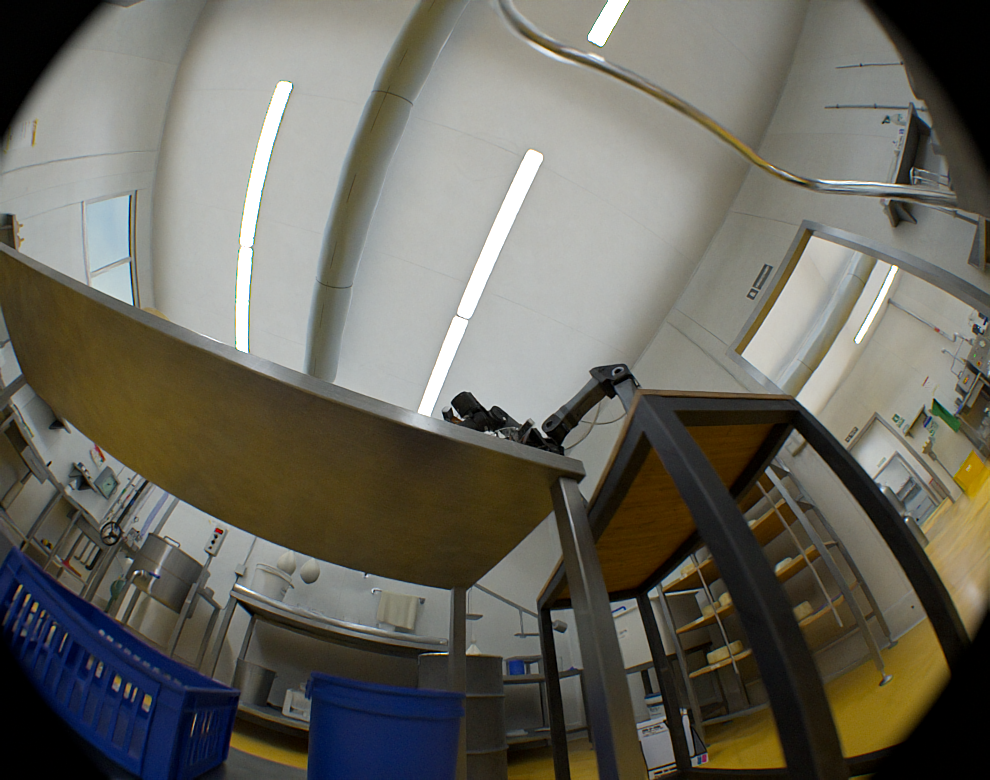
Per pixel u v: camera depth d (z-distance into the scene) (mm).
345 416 444
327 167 1967
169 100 1145
